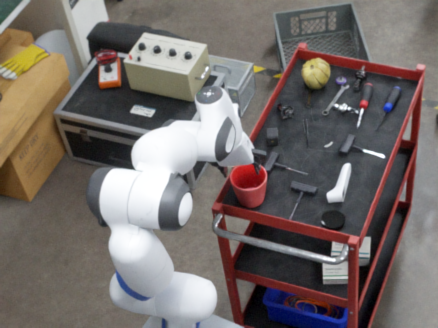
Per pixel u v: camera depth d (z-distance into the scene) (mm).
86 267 3310
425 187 3459
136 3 4427
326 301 2528
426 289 3133
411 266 3206
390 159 2400
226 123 1977
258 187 2290
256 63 4044
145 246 1638
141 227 1665
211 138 1950
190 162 1747
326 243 2675
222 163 2205
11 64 3368
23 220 3493
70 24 3645
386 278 2949
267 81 3953
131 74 3453
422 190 3450
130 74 3456
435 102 3782
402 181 2769
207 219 3428
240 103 3744
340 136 2530
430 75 3902
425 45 4044
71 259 3342
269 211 2358
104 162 3629
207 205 3477
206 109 1958
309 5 4313
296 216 2339
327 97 2646
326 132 2545
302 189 2376
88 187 1633
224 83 3585
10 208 3542
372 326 3045
